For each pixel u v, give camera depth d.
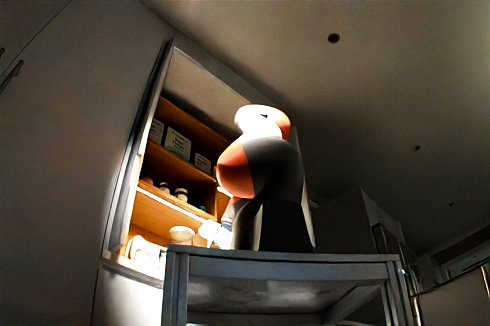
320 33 2.002
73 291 0.754
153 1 1.762
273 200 0.708
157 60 1.560
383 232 2.505
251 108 1.261
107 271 0.872
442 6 1.751
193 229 1.761
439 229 4.241
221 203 2.033
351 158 2.972
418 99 2.426
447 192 3.502
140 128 1.231
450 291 1.214
